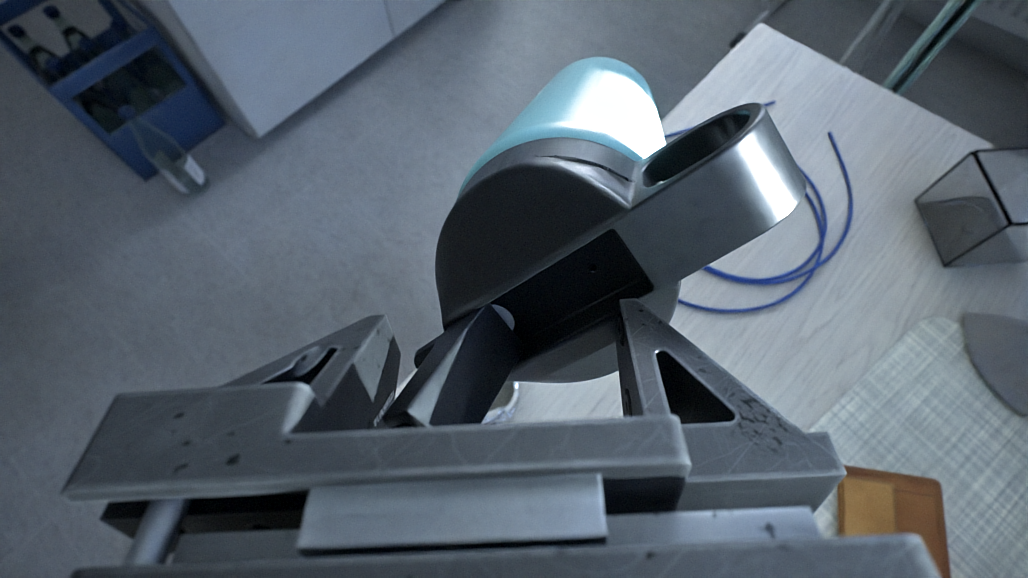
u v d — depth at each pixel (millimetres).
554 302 142
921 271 508
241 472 75
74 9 1778
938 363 470
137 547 73
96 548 1105
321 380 98
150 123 1390
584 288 138
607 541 72
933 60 1619
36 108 1602
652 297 127
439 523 70
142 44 1262
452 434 76
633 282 135
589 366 148
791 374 470
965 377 464
